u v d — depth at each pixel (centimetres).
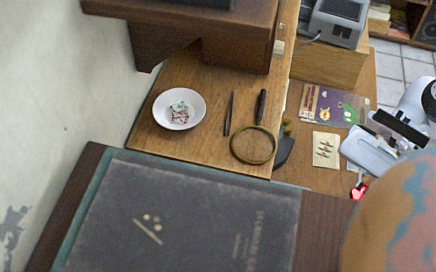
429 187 24.6
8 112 38.7
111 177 45.1
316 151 127.6
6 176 40.3
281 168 123.8
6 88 37.6
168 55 67.6
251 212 42.7
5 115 38.3
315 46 133.0
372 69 152.8
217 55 83.9
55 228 49.9
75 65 50.8
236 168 72.0
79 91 53.5
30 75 41.3
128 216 42.1
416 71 271.9
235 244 40.4
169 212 42.5
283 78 86.5
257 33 44.9
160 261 39.1
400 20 299.2
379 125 83.7
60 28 45.2
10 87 38.2
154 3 46.7
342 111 138.0
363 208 29.5
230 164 72.5
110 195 43.7
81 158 56.8
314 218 51.4
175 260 39.2
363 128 87.0
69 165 54.7
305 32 131.5
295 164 124.8
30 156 44.4
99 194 43.7
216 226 41.6
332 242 49.3
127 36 66.2
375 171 81.9
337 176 122.1
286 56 91.0
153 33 64.2
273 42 77.2
